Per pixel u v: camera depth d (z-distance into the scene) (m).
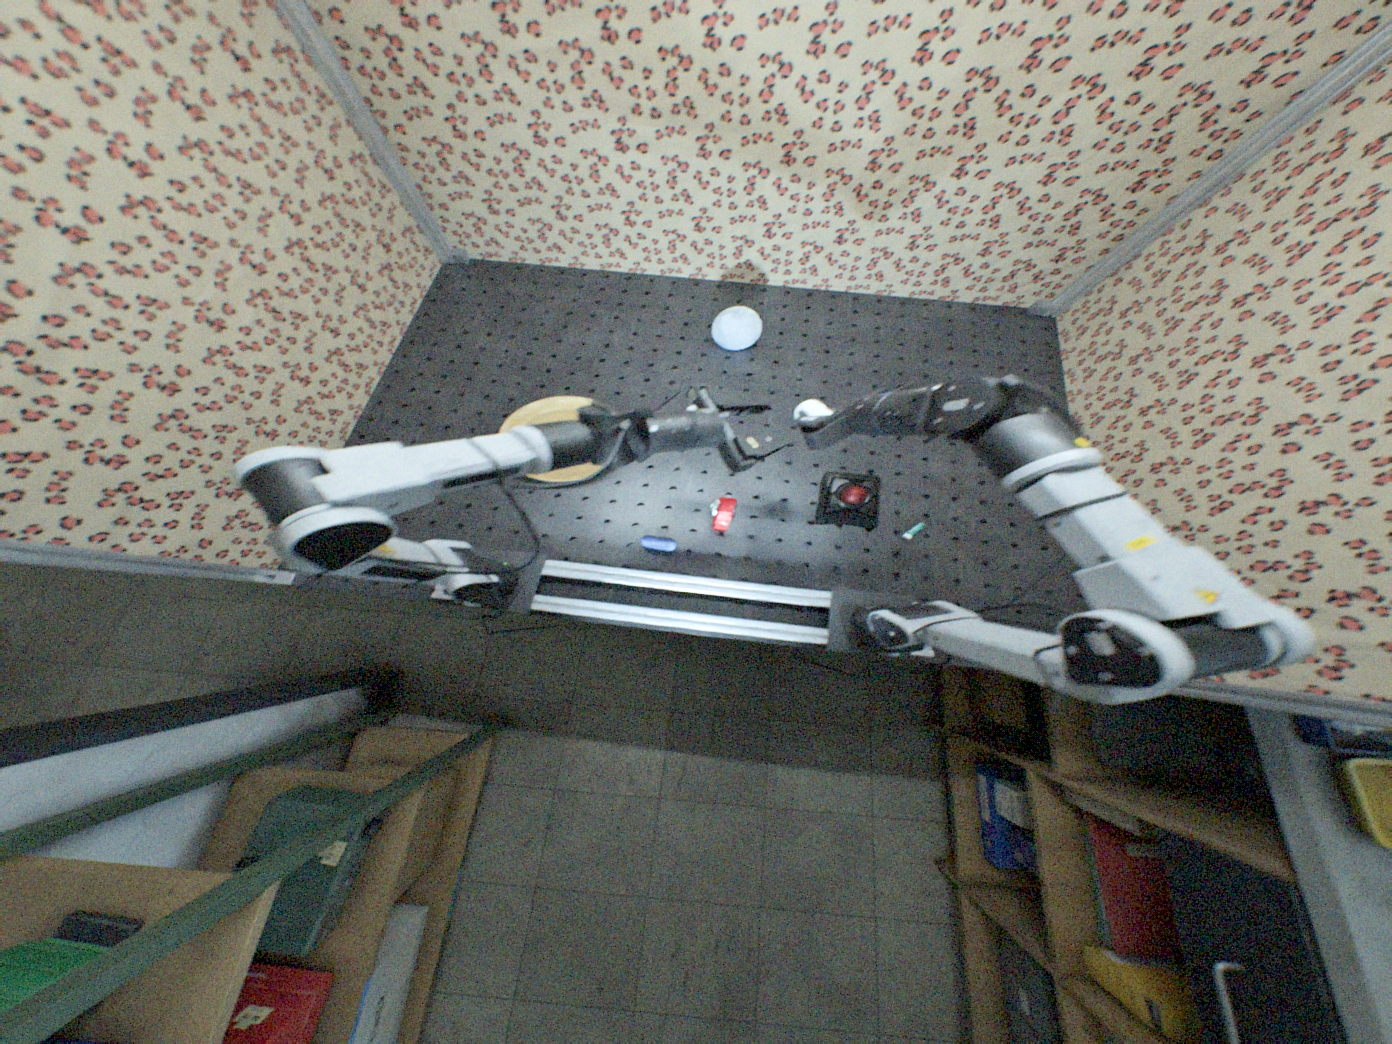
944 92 0.583
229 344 0.586
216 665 1.429
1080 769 0.900
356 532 0.280
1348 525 0.450
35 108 0.394
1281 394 0.525
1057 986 0.845
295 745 1.011
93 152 0.433
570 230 0.869
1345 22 0.481
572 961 1.167
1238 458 0.554
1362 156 0.496
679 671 1.427
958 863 1.151
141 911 0.548
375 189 0.760
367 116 0.692
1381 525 0.429
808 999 1.141
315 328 0.702
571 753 1.342
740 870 1.239
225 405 0.596
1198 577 0.245
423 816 1.058
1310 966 0.521
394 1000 0.998
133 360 0.494
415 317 0.911
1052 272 0.835
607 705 1.390
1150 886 0.874
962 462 0.794
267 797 0.894
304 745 1.037
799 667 1.433
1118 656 0.252
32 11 0.383
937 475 0.785
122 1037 0.506
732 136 0.666
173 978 0.525
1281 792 0.566
